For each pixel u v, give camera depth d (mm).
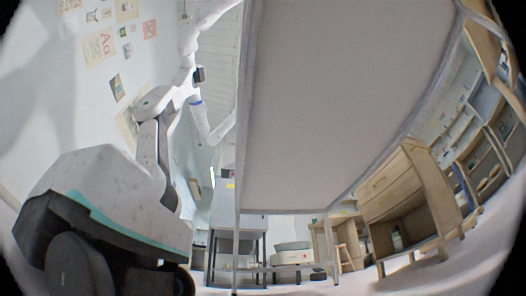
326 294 655
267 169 843
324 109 562
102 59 913
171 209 454
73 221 127
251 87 467
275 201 1155
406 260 827
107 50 936
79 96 762
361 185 1027
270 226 2207
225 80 2850
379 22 307
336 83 481
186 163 4027
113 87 1173
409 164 637
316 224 2018
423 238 653
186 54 825
